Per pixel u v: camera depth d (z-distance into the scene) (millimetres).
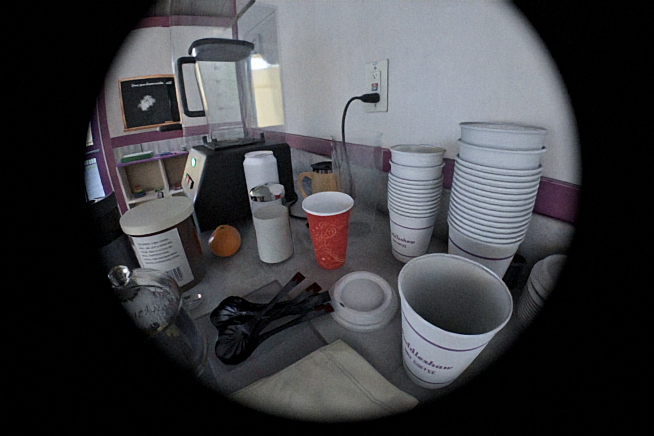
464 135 221
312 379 168
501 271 224
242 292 299
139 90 1869
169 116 2093
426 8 360
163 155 1965
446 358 137
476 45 313
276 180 438
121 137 1853
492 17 280
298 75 765
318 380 167
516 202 190
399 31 416
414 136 447
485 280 175
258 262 363
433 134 412
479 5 289
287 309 245
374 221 480
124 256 257
